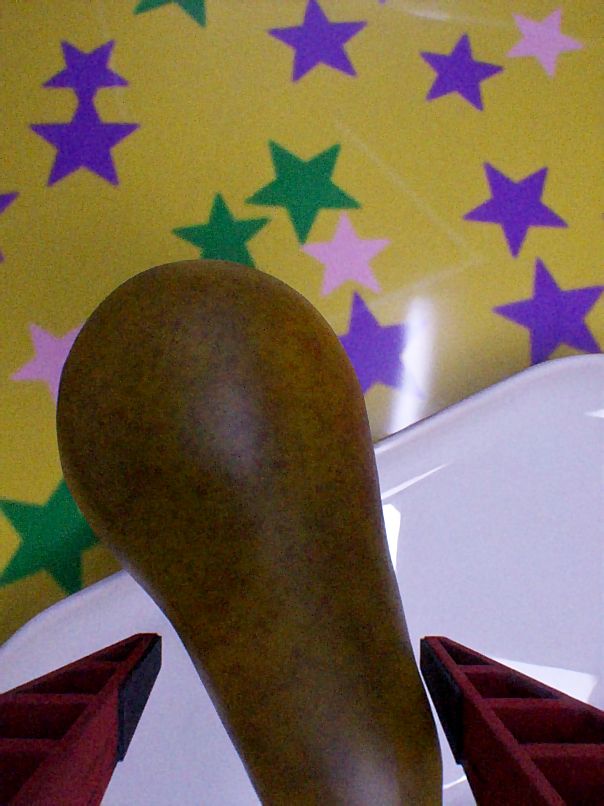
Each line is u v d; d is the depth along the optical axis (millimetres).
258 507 86
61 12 232
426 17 234
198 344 90
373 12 234
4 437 201
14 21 230
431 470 196
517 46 232
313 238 216
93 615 180
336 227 217
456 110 227
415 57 231
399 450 184
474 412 187
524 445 199
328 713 81
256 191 219
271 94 227
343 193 220
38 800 58
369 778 80
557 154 224
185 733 181
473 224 218
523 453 198
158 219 217
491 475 197
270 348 93
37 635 172
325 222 218
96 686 92
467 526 194
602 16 236
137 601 184
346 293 213
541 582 191
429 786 84
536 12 235
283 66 229
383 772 80
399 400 206
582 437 200
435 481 196
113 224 216
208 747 180
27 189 218
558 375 190
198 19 232
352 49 231
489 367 209
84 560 195
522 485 196
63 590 193
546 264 216
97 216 216
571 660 187
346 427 99
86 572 194
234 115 225
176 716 182
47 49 228
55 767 63
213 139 223
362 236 217
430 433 185
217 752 180
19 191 218
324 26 232
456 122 226
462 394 207
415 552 192
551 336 211
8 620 191
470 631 188
